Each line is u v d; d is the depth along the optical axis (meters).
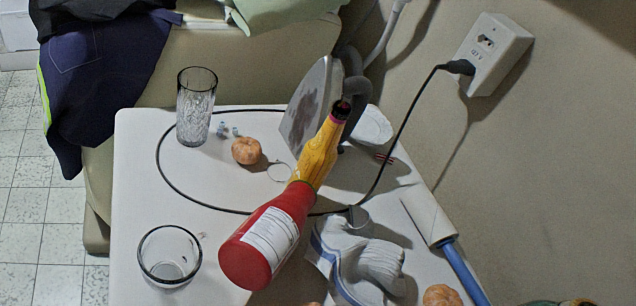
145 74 0.861
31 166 1.836
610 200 0.299
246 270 0.435
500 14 0.424
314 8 0.665
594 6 0.304
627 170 0.282
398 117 0.702
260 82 0.894
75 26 0.801
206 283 0.535
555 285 0.358
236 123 0.754
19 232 1.584
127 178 0.687
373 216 0.570
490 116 0.465
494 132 0.459
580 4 0.319
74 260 1.472
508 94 0.431
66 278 1.422
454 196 0.543
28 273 1.449
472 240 0.500
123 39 0.808
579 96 0.331
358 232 0.538
